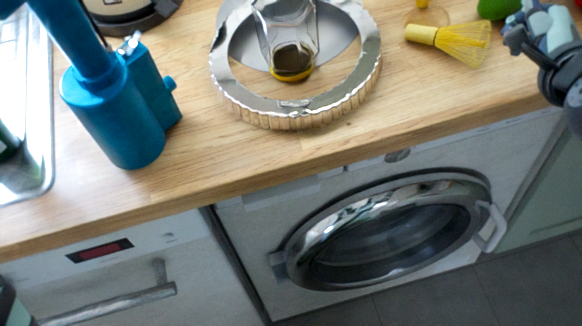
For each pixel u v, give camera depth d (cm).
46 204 63.2
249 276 108.6
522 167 97.2
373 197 85.8
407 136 63.3
